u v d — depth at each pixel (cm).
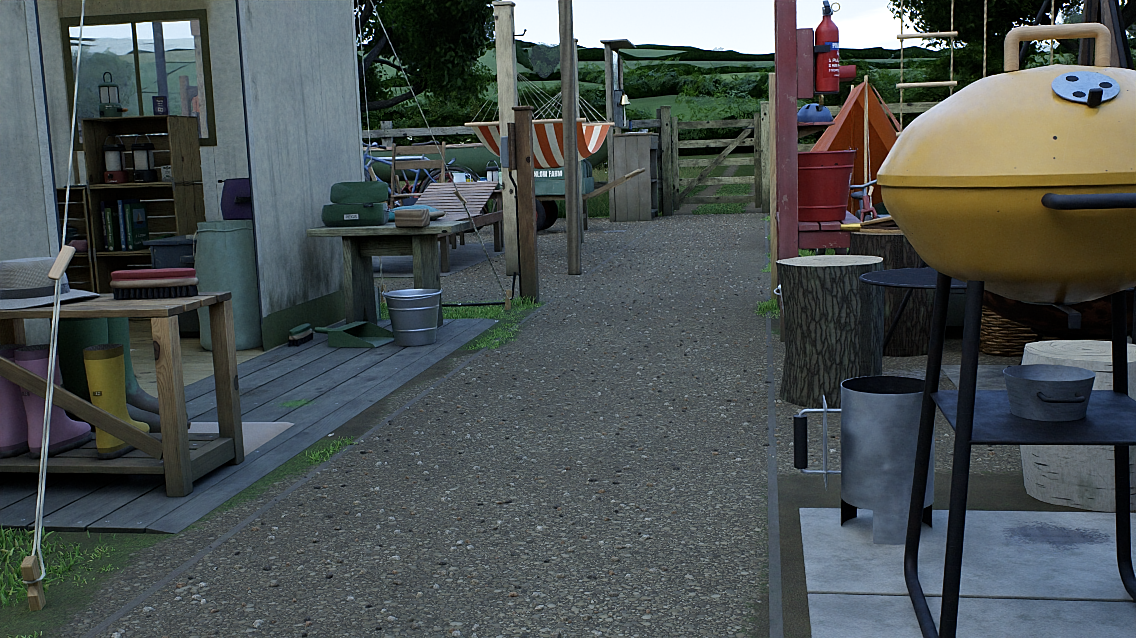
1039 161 138.1
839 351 313.7
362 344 439.0
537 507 236.5
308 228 480.7
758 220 1135.1
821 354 314.4
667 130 1259.5
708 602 183.8
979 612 175.2
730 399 329.1
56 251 310.4
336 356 421.9
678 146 1266.4
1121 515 180.5
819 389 316.3
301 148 474.3
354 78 539.8
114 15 558.3
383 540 219.3
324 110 502.0
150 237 562.4
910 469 204.2
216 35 552.5
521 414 321.9
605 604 184.5
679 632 172.8
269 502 246.4
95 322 290.4
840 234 417.1
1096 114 138.6
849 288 311.1
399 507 239.8
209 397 355.1
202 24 551.9
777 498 236.6
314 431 307.2
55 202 310.5
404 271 740.5
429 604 187.0
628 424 305.6
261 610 187.0
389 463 274.9
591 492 245.6
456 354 423.8
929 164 148.2
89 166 535.7
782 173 415.9
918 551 202.2
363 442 296.3
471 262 787.0
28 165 299.7
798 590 187.4
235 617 184.5
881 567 195.2
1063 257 142.4
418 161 928.5
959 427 150.7
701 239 921.3
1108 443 147.6
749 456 269.7
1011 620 171.9
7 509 244.3
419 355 417.6
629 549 209.6
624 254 811.9
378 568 204.4
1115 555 196.9
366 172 1086.7
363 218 468.7
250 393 358.3
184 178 537.2
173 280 261.4
